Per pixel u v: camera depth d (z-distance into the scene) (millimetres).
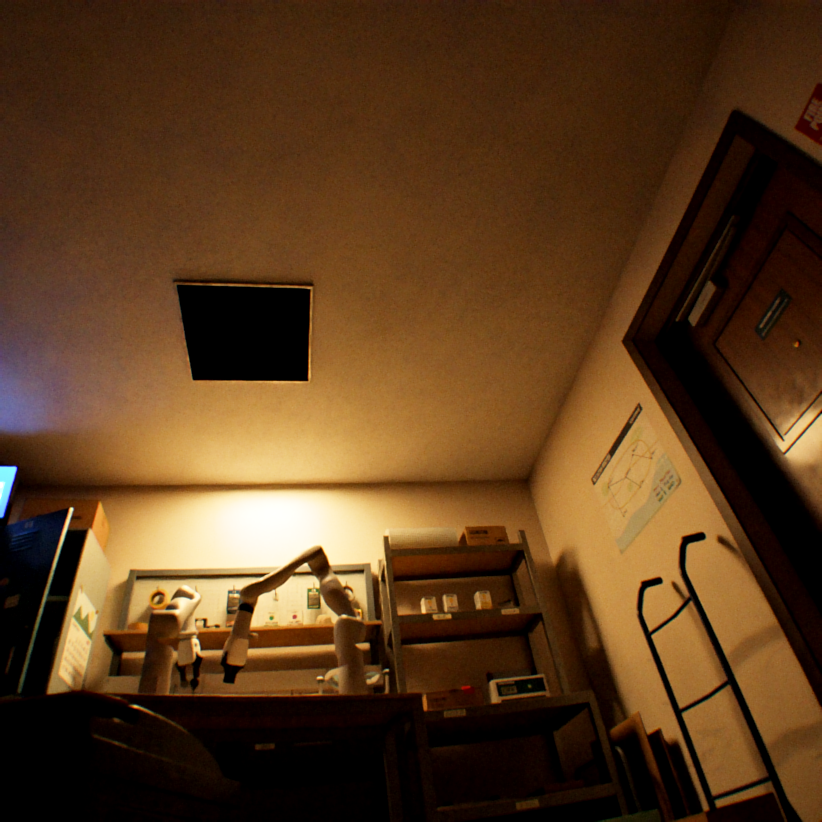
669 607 2229
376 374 2911
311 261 2389
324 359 2794
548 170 2217
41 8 1581
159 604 2795
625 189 2314
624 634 2549
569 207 2349
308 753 1950
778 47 1640
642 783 2122
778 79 1654
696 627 2058
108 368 2659
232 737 1784
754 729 1492
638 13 1817
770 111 1700
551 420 3358
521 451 3542
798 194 1821
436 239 2388
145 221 2157
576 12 1801
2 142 1852
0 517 2650
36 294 2315
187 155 1998
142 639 2521
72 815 547
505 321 2762
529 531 3475
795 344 1847
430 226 2340
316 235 2304
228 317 2525
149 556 3012
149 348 2606
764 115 1727
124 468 3198
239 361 2718
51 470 3134
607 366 2764
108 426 2938
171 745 758
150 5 1634
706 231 2165
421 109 1989
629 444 2560
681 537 1980
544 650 2936
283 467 3364
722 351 2217
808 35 1517
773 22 1648
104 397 2788
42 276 2259
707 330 2312
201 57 1769
